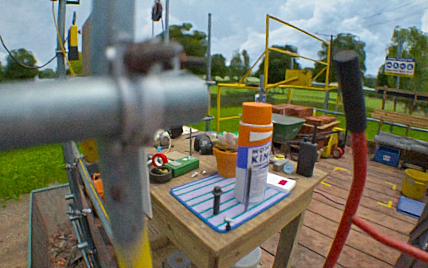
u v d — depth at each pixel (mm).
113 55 168
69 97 131
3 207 4899
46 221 4206
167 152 905
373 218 1581
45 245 3492
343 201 1914
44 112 120
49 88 125
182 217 481
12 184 6168
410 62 2564
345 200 1928
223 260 456
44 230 3962
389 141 2707
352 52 238
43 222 4154
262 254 1330
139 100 154
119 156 217
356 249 1267
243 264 808
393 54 38167
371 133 15458
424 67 33923
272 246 1401
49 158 9012
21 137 113
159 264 984
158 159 791
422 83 34685
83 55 829
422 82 35135
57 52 1015
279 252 836
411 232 867
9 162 8023
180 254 927
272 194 580
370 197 1931
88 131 145
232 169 663
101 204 805
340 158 3091
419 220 843
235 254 483
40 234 3457
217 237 418
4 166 7515
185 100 189
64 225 4084
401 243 264
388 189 2046
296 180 669
